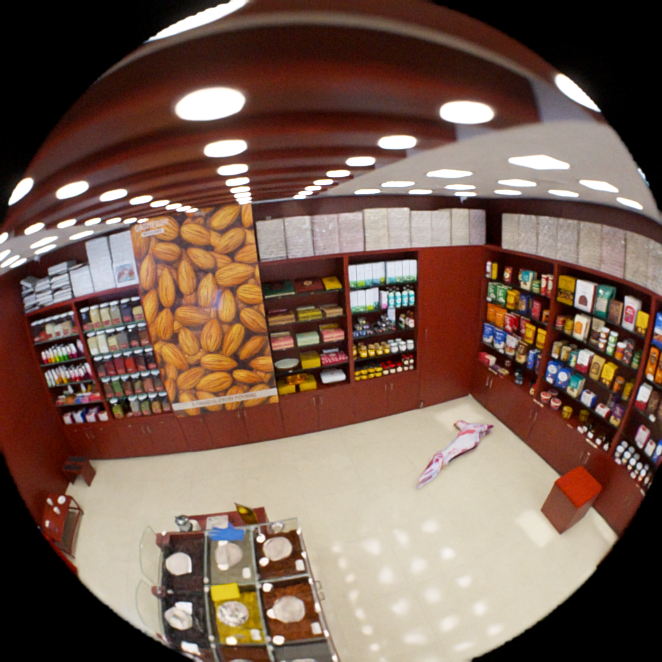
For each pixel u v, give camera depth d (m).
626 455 1.767
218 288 3.004
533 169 1.135
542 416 2.933
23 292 2.387
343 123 0.747
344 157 1.124
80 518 2.312
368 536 2.450
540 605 1.286
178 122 0.484
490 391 3.862
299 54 0.367
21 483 1.596
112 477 3.071
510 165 1.135
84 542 2.000
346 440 3.760
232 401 3.463
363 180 1.942
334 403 3.836
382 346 3.892
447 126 0.807
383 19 0.208
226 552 1.438
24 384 2.337
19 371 2.263
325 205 3.343
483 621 1.411
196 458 3.522
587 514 2.021
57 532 1.685
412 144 0.897
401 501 2.794
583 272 2.477
